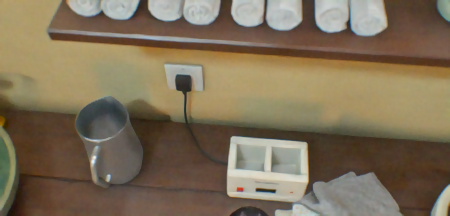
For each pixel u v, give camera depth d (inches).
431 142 41.57
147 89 40.46
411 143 41.49
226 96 40.23
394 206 36.84
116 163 35.21
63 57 37.84
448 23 23.20
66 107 44.12
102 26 22.89
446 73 35.11
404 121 40.85
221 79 38.31
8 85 41.94
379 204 35.99
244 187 35.80
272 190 35.74
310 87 38.09
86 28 22.79
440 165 40.03
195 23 23.02
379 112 40.08
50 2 32.80
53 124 42.60
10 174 33.24
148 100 41.85
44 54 37.74
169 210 37.18
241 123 43.59
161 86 39.90
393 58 22.04
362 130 42.66
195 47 22.71
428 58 21.82
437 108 38.84
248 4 21.87
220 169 39.64
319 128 43.05
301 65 35.91
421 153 40.81
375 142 41.53
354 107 39.81
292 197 36.70
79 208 37.24
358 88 37.61
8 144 34.87
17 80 41.16
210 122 43.95
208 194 38.11
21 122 42.73
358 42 22.27
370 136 43.37
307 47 22.08
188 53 35.98
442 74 35.25
